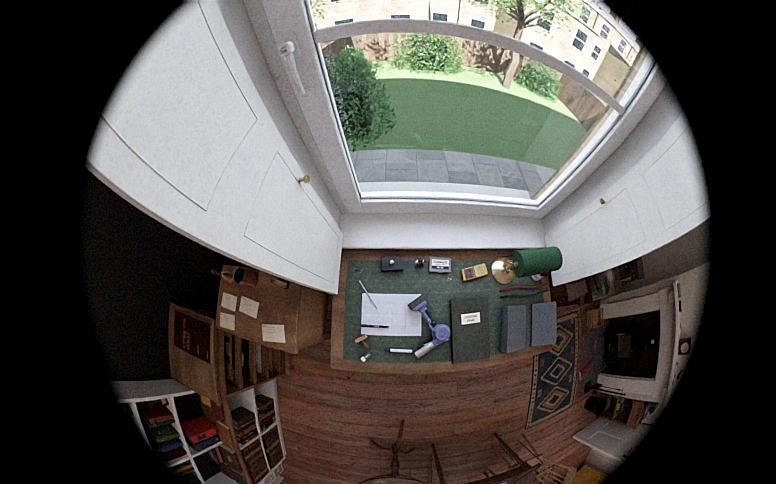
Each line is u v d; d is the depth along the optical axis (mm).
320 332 872
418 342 829
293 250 471
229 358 809
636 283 983
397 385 1343
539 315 796
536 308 817
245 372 931
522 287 883
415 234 954
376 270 965
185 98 93
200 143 151
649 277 768
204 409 553
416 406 1256
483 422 1125
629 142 251
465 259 971
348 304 906
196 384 501
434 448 996
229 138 208
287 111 406
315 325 823
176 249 739
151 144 69
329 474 880
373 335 848
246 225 287
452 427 1140
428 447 1060
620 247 369
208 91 126
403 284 935
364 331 856
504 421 1094
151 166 78
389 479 463
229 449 429
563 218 761
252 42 172
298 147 510
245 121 233
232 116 198
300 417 1183
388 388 1334
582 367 1157
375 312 889
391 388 1333
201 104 125
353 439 1113
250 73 219
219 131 181
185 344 552
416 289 924
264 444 758
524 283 903
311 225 583
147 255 476
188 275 842
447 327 800
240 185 260
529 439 924
